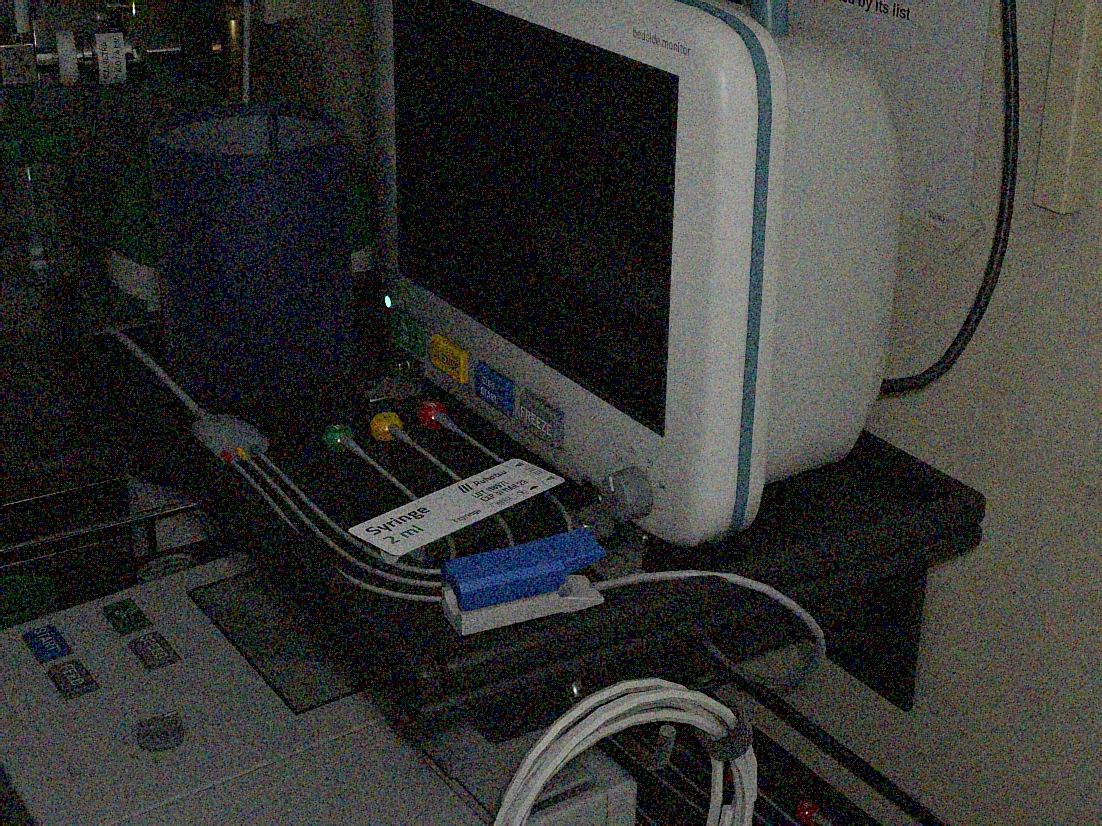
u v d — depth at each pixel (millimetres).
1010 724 1096
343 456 931
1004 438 1051
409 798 1061
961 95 1021
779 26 797
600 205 810
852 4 1081
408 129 949
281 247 951
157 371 988
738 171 738
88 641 1224
